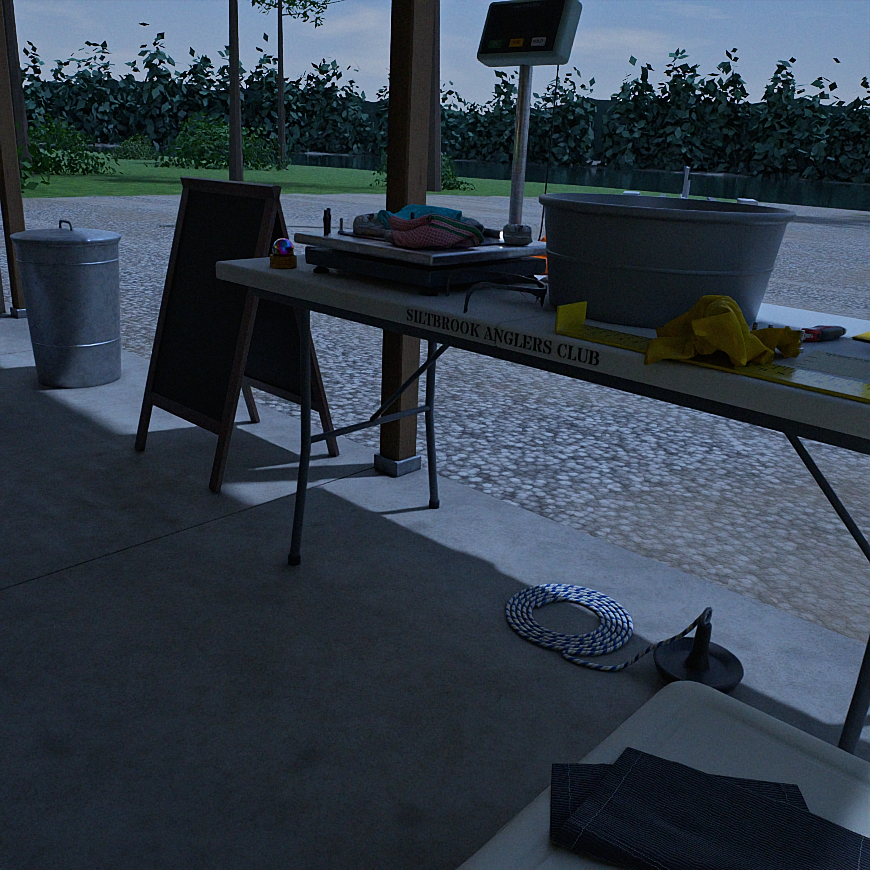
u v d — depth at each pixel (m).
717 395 1.126
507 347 1.363
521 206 1.982
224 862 1.200
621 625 1.853
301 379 1.934
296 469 2.665
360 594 1.945
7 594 1.865
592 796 0.839
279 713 1.525
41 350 3.340
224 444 2.432
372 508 2.407
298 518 2.032
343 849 1.235
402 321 1.520
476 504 2.469
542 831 0.804
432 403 2.290
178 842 1.230
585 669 1.701
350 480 2.599
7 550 2.061
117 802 1.298
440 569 2.078
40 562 2.012
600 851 0.766
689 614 1.925
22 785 1.320
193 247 2.602
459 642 1.774
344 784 1.362
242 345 2.398
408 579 2.023
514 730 1.511
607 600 1.952
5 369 3.609
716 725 0.968
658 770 0.884
